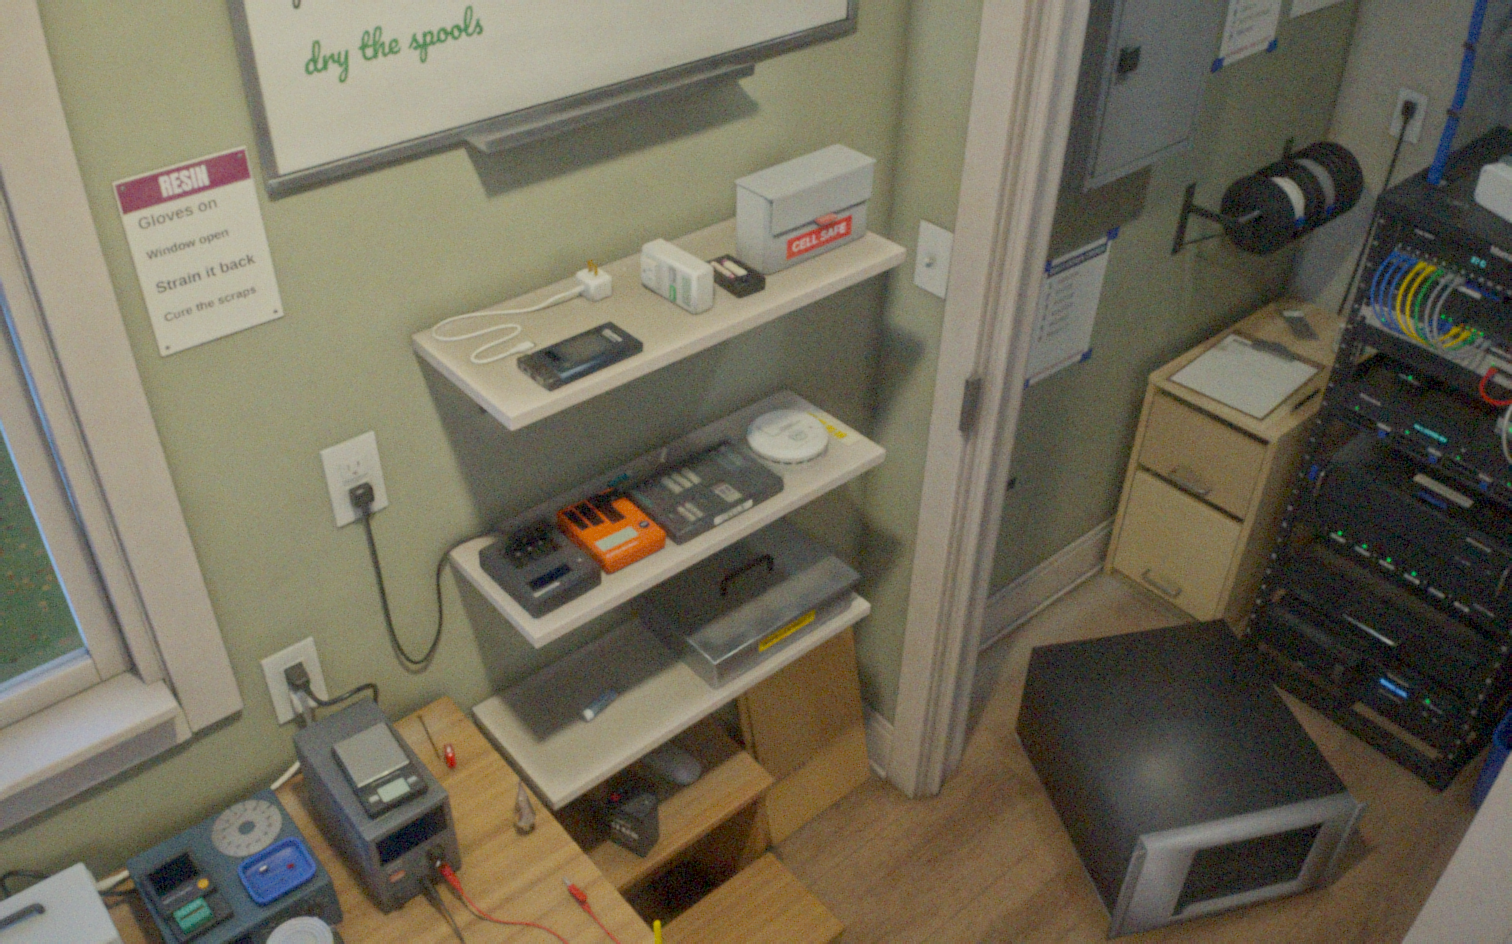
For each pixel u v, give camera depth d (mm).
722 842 2352
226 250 1343
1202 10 2188
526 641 1946
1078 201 2389
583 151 1589
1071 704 2489
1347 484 2548
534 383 1457
